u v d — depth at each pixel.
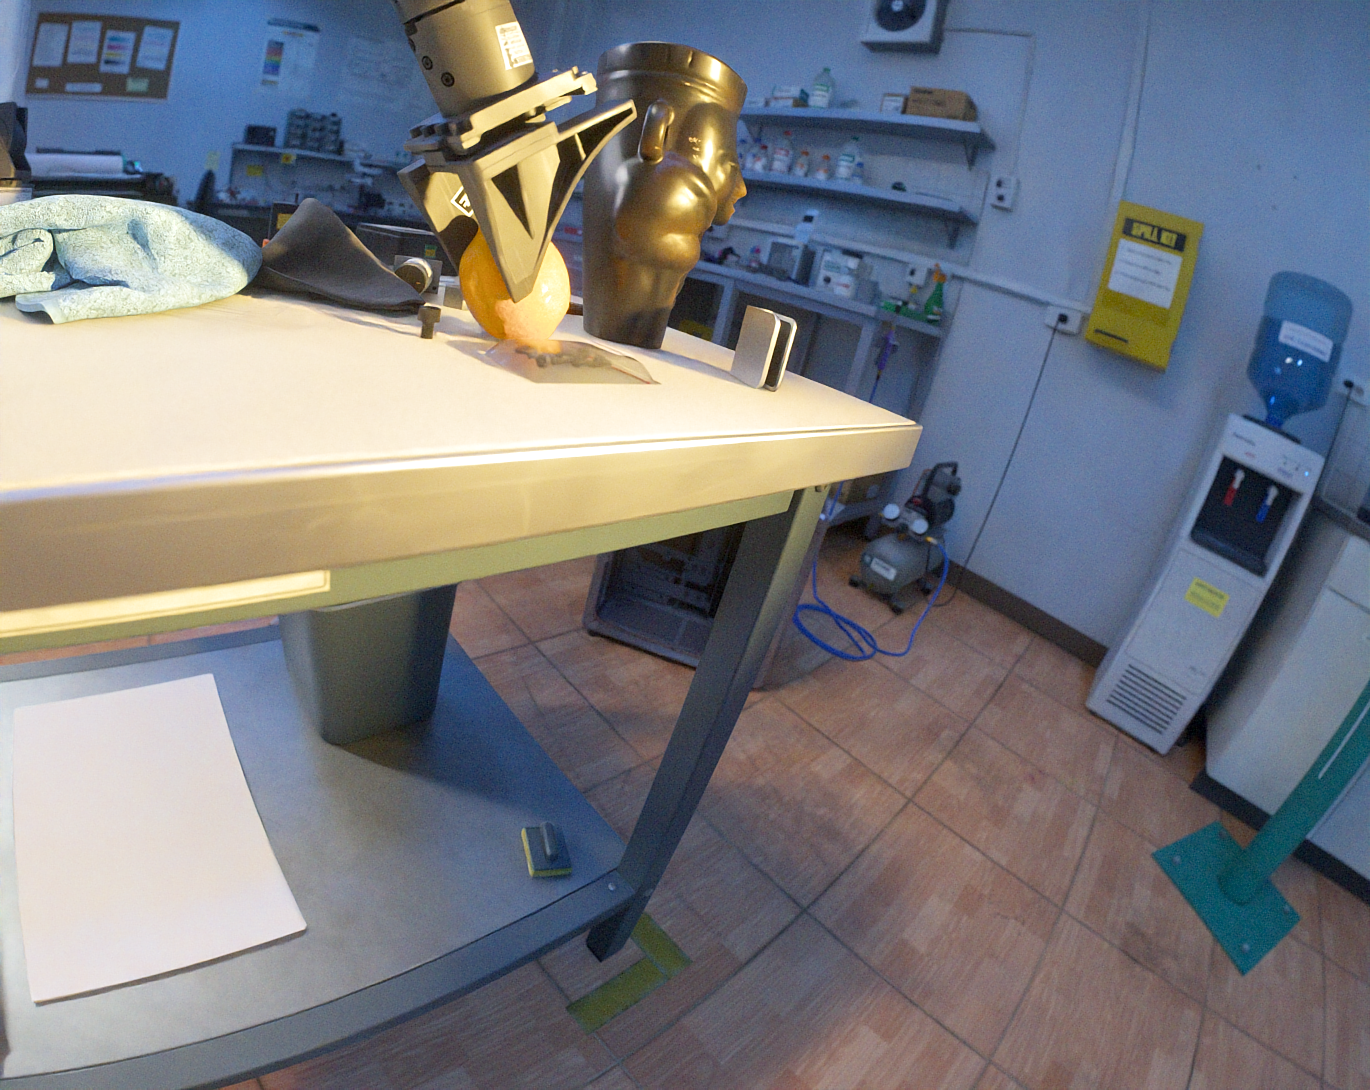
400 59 4.133
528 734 0.812
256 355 0.242
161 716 0.648
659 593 1.541
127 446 0.140
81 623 0.164
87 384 0.172
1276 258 1.084
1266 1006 0.446
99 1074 0.250
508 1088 0.494
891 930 0.766
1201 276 1.292
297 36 3.577
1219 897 0.722
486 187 0.263
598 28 3.313
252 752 0.655
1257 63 0.966
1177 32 1.146
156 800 0.536
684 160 0.375
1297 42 0.828
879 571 1.753
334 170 4.247
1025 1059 0.517
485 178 0.260
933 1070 0.527
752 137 2.526
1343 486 0.973
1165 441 1.448
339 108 4.043
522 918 0.548
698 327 2.629
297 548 0.162
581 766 1.038
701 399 0.325
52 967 0.313
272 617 1.209
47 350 0.196
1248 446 1.032
